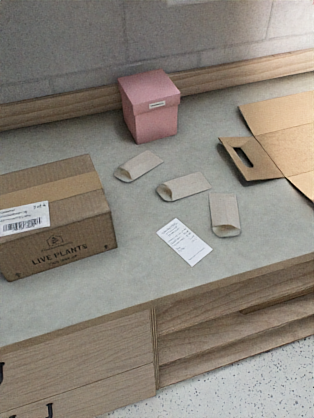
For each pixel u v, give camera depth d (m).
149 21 0.854
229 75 1.017
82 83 0.920
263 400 1.324
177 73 0.970
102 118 0.961
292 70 1.074
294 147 0.869
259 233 0.711
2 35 0.778
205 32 0.919
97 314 0.608
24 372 0.718
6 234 0.571
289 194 0.776
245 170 0.791
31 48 0.818
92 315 0.607
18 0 0.737
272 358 1.418
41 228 0.579
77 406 1.037
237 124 0.936
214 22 0.906
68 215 0.595
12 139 0.909
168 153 0.868
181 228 0.720
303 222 0.727
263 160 0.833
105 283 0.645
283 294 0.913
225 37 0.947
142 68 0.940
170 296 0.636
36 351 0.659
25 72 0.855
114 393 1.054
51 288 0.641
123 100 0.886
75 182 0.642
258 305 1.128
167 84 0.841
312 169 0.820
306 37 1.025
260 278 0.937
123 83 0.846
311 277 0.937
